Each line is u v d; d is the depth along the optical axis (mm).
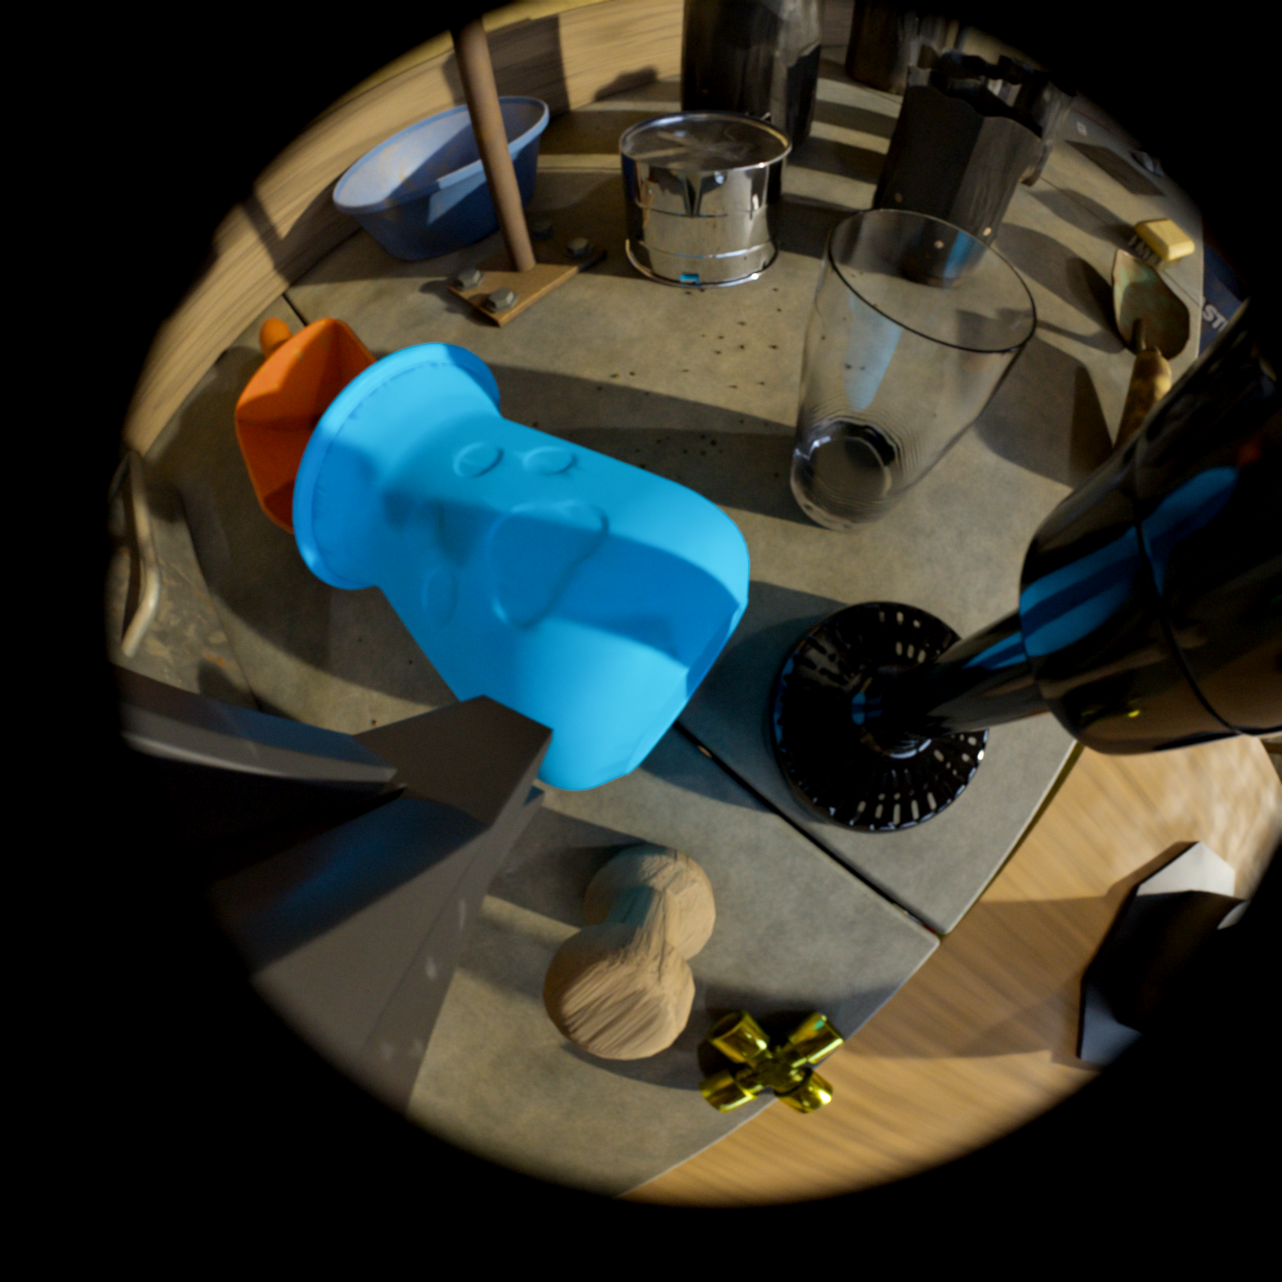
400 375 166
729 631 207
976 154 211
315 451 150
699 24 243
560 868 212
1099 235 390
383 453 160
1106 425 297
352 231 346
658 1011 92
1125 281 338
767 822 222
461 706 58
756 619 249
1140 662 54
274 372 226
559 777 152
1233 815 294
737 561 168
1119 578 55
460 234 313
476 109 183
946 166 230
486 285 307
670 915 157
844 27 517
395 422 163
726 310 307
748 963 201
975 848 218
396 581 159
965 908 209
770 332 302
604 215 340
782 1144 224
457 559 146
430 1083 164
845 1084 244
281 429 258
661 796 224
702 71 285
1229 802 299
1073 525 68
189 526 256
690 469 271
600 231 333
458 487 154
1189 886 270
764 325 304
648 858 189
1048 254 359
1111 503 58
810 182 364
